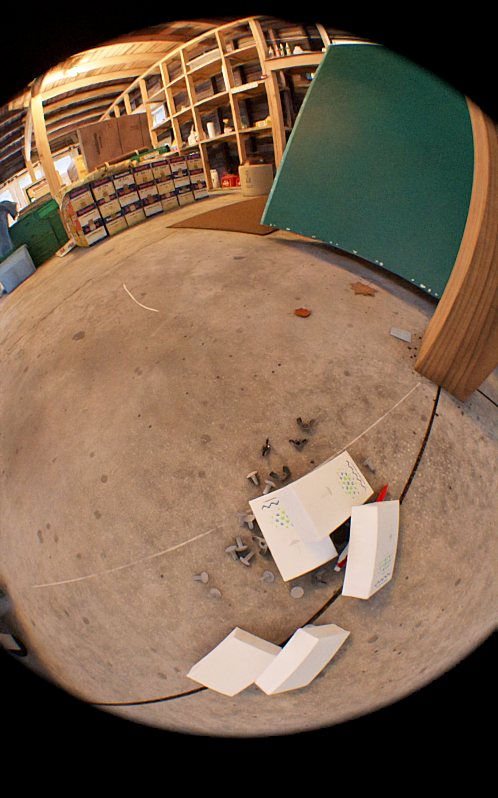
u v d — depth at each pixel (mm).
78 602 163
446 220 294
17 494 282
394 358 385
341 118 348
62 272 1217
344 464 248
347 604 160
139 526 261
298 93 1017
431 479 237
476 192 107
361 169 411
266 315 504
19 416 418
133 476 311
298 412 348
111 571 212
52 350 570
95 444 352
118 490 297
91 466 325
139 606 179
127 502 284
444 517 194
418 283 417
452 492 212
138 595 191
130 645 126
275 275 619
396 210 393
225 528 255
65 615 135
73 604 158
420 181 297
